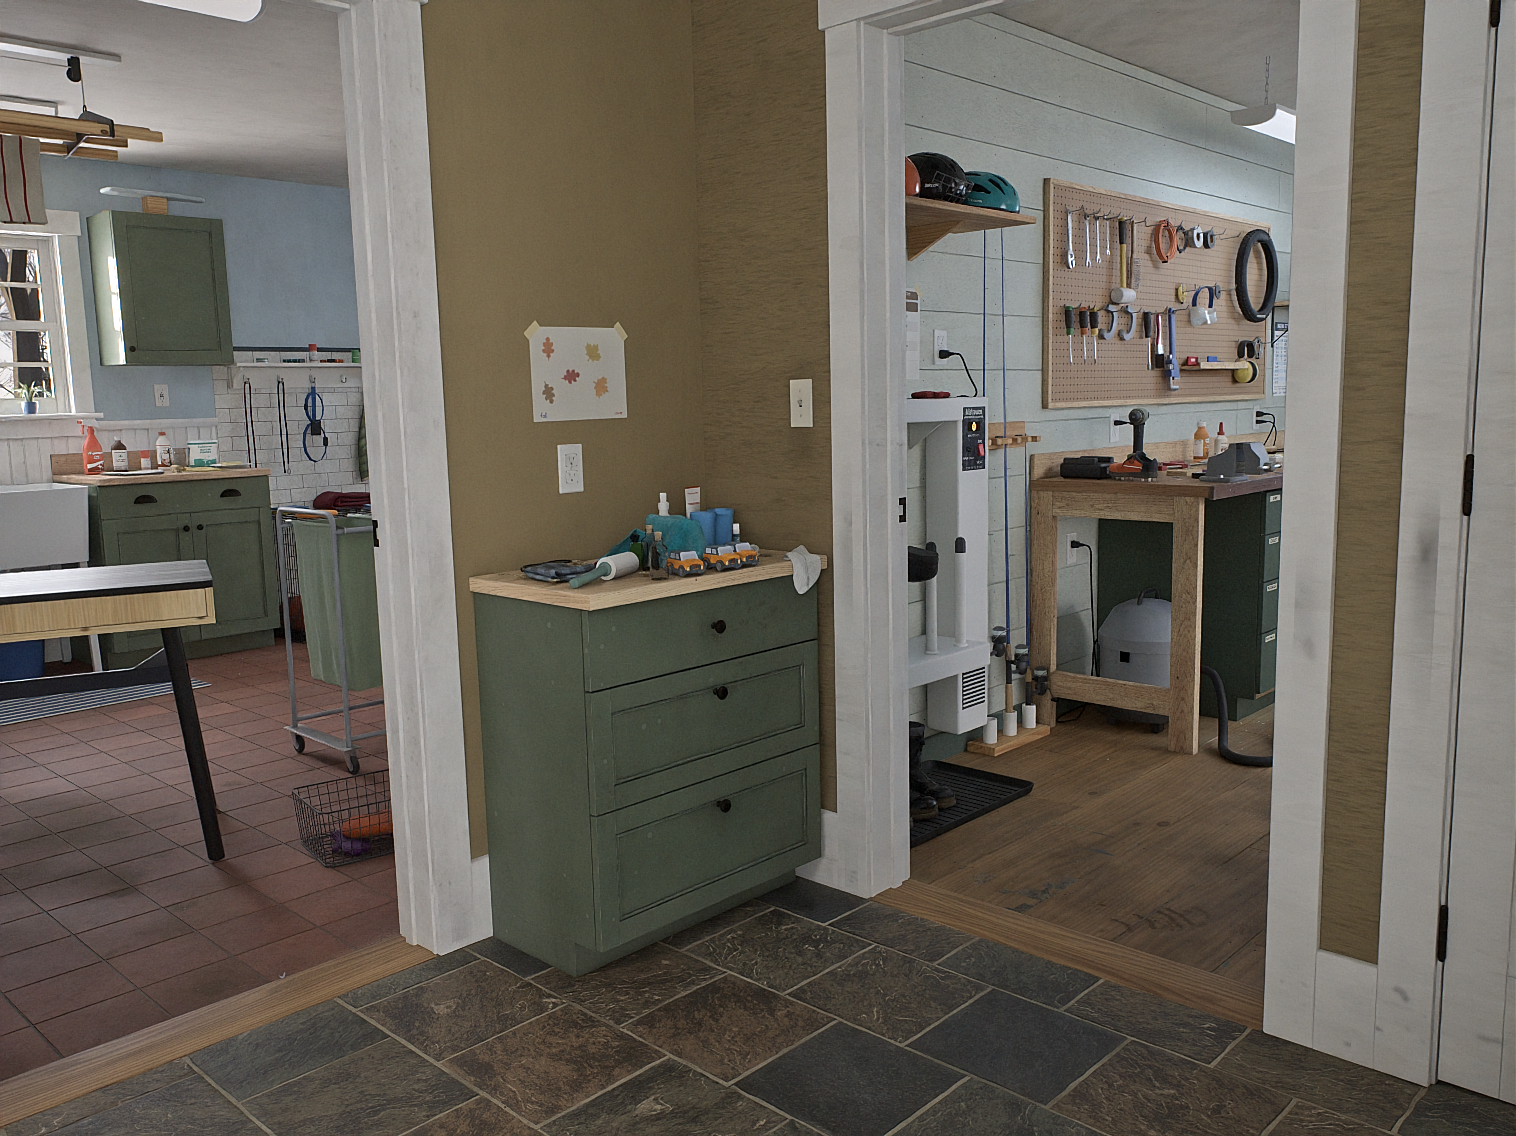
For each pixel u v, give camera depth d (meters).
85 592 3.135
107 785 4.052
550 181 2.814
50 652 6.072
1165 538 4.606
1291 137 4.851
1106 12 4.048
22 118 3.937
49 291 6.032
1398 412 2.068
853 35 2.724
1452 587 2.026
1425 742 2.083
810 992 2.544
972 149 3.995
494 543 2.782
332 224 6.964
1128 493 4.148
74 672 5.814
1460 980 2.106
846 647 2.949
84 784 4.069
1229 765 3.990
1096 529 4.791
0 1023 2.491
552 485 2.886
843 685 2.970
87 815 3.757
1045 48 4.259
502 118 2.709
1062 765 4.028
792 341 2.977
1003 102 4.100
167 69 4.467
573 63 2.834
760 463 3.098
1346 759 2.193
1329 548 2.153
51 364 6.031
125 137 4.164
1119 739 4.309
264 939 2.854
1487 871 2.057
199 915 2.997
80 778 4.136
